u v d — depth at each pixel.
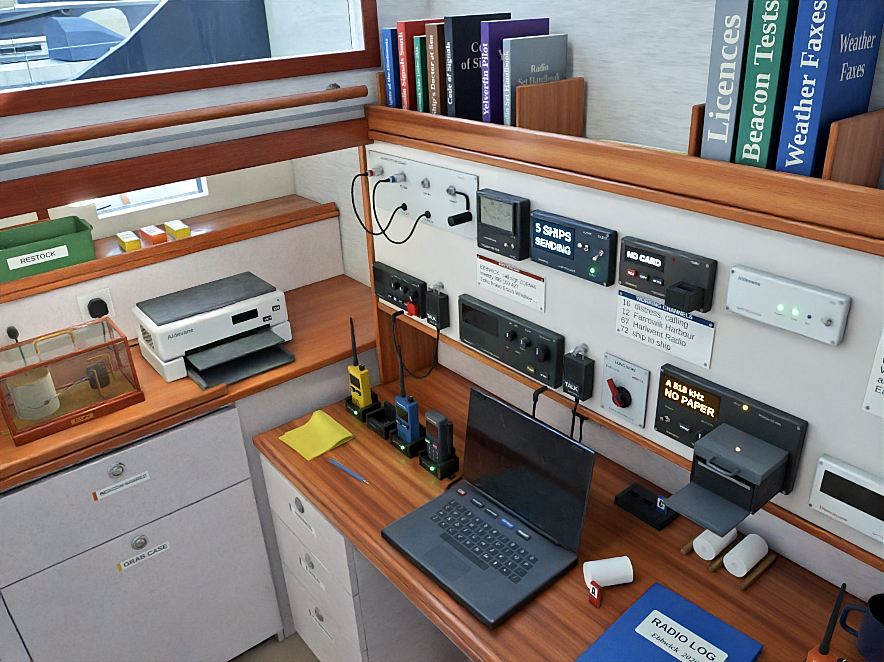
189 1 2.151
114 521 1.636
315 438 1.768
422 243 1.652
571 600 1.277
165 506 1.711
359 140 1.653
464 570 1.324
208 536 1.820
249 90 1.462
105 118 1.303
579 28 1.358
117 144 1.332
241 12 2.263
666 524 1.437
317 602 1.823
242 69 1.431
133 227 2.219
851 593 1.248
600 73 1.354
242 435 1.812
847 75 0.903
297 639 2.138
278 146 1.529
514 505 1.444
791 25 0.889
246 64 1.433
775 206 0.942
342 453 1.720
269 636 2.072
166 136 1.385
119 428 1.569
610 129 1.377
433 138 1.479
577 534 1.324
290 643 2.125
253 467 1.865
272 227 2.186
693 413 1.151
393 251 1.763
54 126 1.253
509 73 1.295
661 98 1.266
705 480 1.064
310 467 1.674
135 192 4.407
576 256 1.250
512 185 1.353
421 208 1.602
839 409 0.969
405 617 1.740
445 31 1.394
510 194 1.357
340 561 1.580
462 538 1.402
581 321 1.320
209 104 1.419
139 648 1.792
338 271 2.410
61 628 1.633
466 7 1.581
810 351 0.978
